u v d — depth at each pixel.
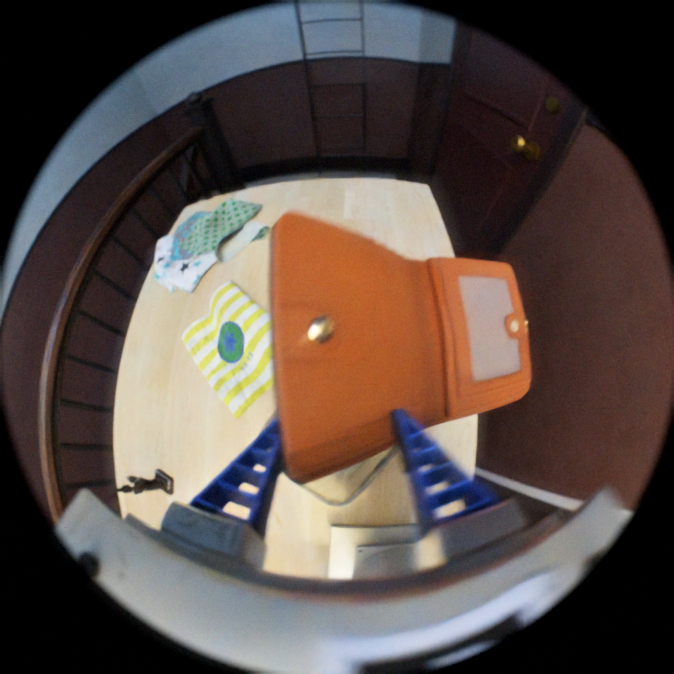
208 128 0.528
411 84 0.728
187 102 0.351
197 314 0.341
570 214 0.204
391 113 1.039
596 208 0.128
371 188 0.422
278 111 1.039
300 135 1.307
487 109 0.306
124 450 0.259
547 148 0.184
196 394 0.295
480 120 0.376
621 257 0.104
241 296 0.319
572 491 0.159
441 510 0.221
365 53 0.507
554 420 0.281
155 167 0.387
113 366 1.047
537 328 0.375
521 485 0.321
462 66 0.243
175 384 0.302
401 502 0.232
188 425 0.279
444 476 0.058
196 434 0.274
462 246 0.792
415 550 0.181
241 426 0.278
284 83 0.774
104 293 0.921
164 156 0.400
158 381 0.305
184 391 0.297
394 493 0.238
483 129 0.388
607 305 0.158
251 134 1.232
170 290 0.357
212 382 0.287
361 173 1.598
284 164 1.611
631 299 0.098
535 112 0.140
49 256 0.347
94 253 0.281
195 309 0.345
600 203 0.113
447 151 0.712
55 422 0.158
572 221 0.205
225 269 0.368
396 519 0.223
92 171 0.423
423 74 0.551
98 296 0.865
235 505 0.237
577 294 0.236
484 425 0.577
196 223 0.394
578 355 0.238
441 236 0.366
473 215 0.654
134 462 0.252
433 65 0.392
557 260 0.282
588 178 0.114
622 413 0.104
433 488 0.235
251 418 0.281
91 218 0.613
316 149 1.346
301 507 0.237
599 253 0.157
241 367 0.302
